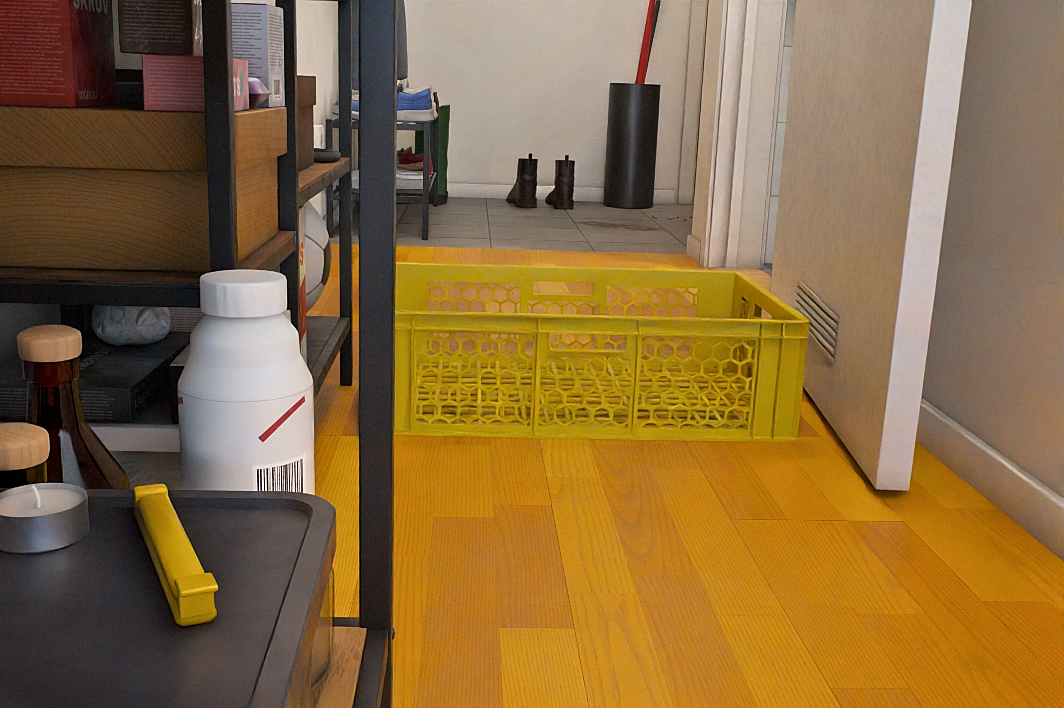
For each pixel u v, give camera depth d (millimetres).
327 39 3233
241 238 903
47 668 349
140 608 391
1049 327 1198
